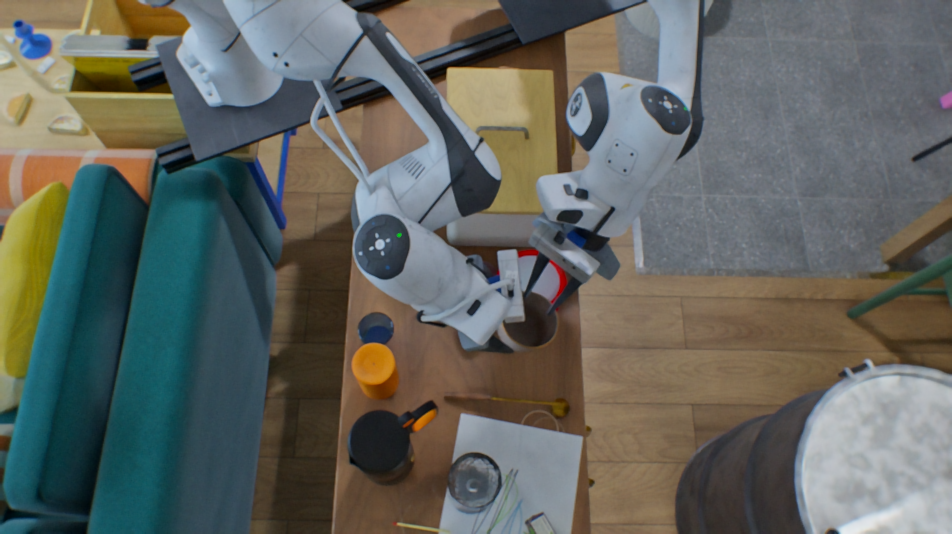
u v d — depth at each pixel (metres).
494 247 1.371
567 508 1.197
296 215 2.243
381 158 1.437
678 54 0.944
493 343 0.980
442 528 1.181
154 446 1.257
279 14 0.765
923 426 1.326
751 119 2.417
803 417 1.367
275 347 2.085
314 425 2.005
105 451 1.260
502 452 1.229
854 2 2.617
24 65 1.848
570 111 0.937
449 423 1.245
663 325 2.139
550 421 1.251
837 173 2.347
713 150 2.368
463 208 0.839
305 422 2.008
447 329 1.308
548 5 1.532
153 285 1.368
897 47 2.546
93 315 1.310
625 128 0.840
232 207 1.570
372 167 1.429
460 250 1.367
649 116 0.819
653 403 2.051
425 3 2.565
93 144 1.808
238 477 1.629
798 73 2.492
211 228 1.442
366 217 0.812
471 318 0.874
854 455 1.303
